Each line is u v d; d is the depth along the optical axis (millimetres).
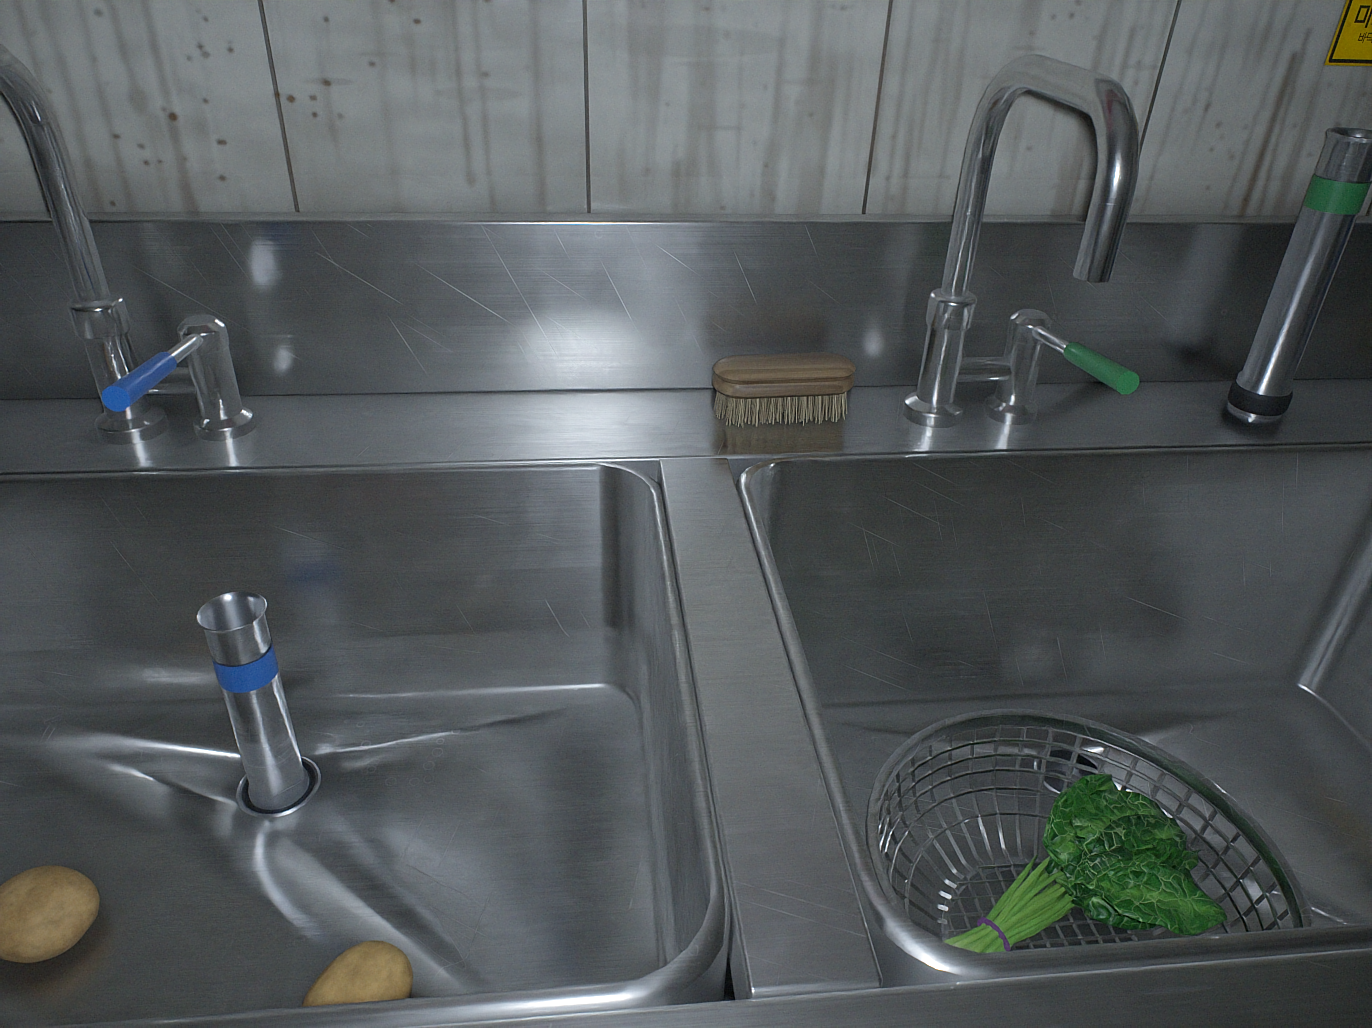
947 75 825
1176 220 888
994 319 915
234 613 726
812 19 791
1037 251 883
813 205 872
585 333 880
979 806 856
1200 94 855
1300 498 882
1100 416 898
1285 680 1005
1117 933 752
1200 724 953
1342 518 899
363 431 828
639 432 842
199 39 754
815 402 867
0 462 764
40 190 799
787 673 580
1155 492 861
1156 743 929
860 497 831
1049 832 725
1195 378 972
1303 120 877
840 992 411
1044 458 830
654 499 747
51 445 790
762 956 422
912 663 940
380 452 797
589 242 837
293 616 836
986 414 892
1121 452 838
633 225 833
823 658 925
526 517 807
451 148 815
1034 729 940
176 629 831
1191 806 757
